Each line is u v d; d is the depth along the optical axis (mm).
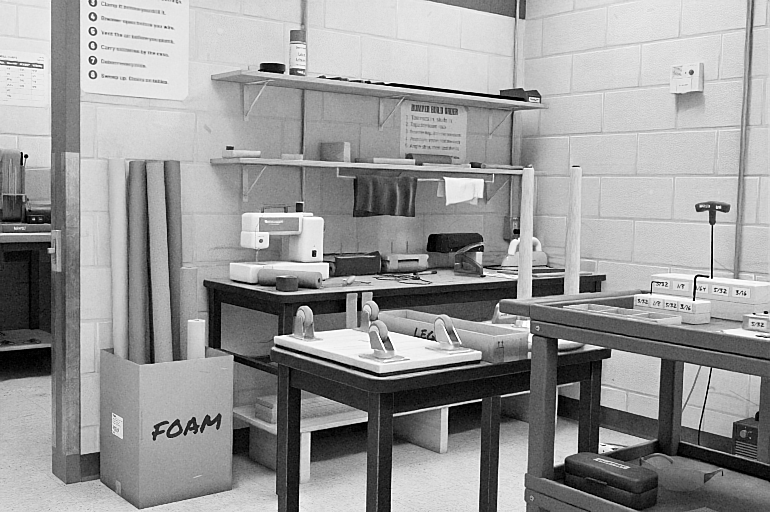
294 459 2070
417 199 4256
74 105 3221
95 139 3285
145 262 3302
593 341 1645
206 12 3523
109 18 3282
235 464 3581
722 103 3756
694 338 1481
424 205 4286
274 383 3831
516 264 4336
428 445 3844
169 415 3103
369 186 3753
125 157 3358
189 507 3090
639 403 4120
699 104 3841
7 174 5155
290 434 2058
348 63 3957
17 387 4841
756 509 1695
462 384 1923
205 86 3540
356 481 3405
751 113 3656
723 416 3787
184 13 3462
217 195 3605
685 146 3899
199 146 3541
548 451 1766
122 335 3287
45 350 5747
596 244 4292
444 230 4376
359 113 4012
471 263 3898
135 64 3354
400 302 3461
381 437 1785
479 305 4558
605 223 4247
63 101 3221
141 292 3277
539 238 4576
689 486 1821
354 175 4018
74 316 3271
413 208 3916
